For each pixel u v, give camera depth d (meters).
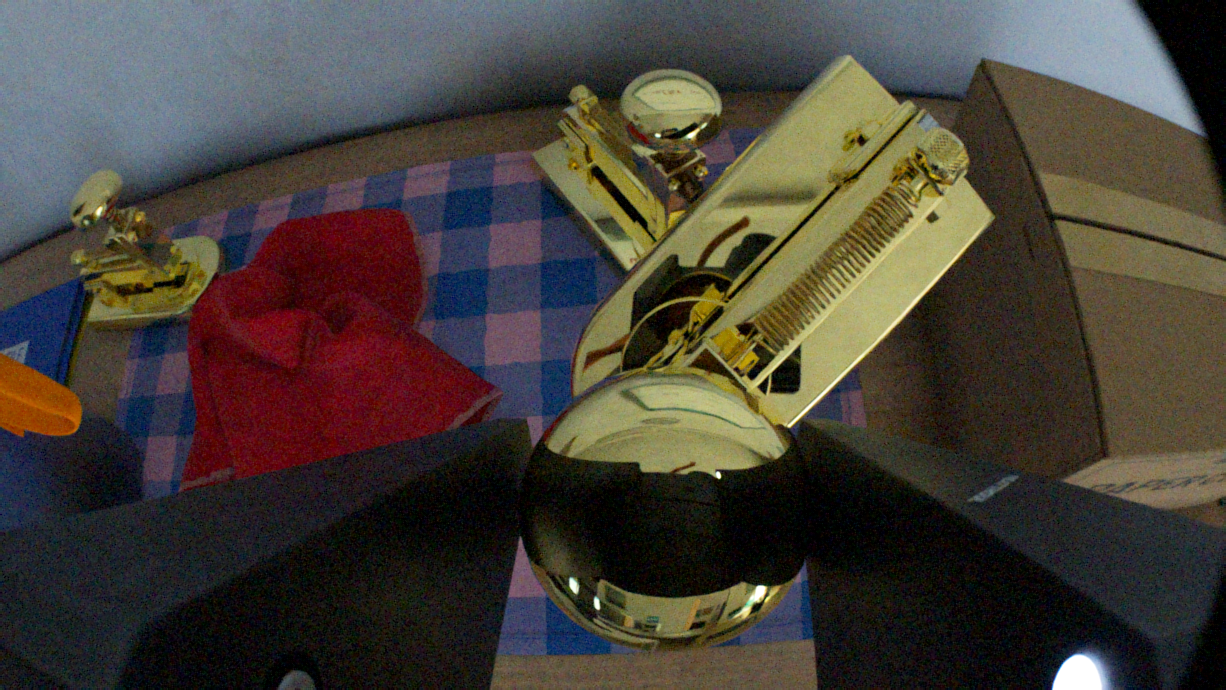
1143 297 0.165
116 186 0.316
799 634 0.283
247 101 0.417
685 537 0.084
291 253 0.396
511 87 0.435
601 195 0.375
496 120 0.437
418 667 0.059
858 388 0.324
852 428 0.089
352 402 0.358
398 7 0.355
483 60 0.408
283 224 0.381
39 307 0.453
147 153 0.447
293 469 0.063
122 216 0.344
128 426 0.392
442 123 0.445
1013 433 0.224
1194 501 0.232
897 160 0.136
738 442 0.083
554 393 0.350
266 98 0.418
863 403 0.321
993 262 0.242
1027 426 0.212
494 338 0.368
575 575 0.091
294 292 0.389
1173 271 0.165
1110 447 0.150
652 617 0.089
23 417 0.240
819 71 0.406
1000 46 0.341
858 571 0.066
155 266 0.381
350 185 0.435
